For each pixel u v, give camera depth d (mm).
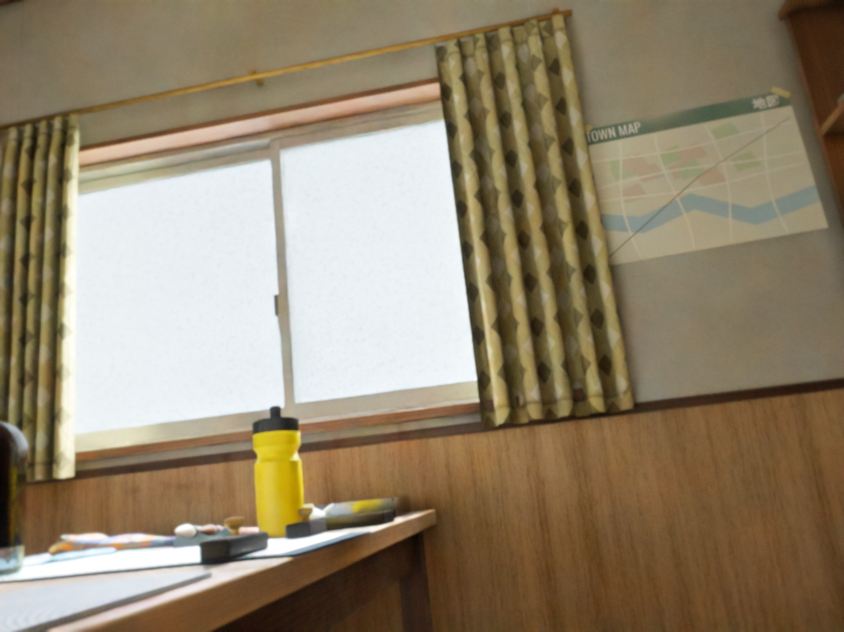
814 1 1587
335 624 872
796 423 1456
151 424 1838
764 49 1660
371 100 1827
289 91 1864
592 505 1489
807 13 1610
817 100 1559
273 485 994
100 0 2050
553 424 1542
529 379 1486
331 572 751
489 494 1531
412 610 1404
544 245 1564
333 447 1615
